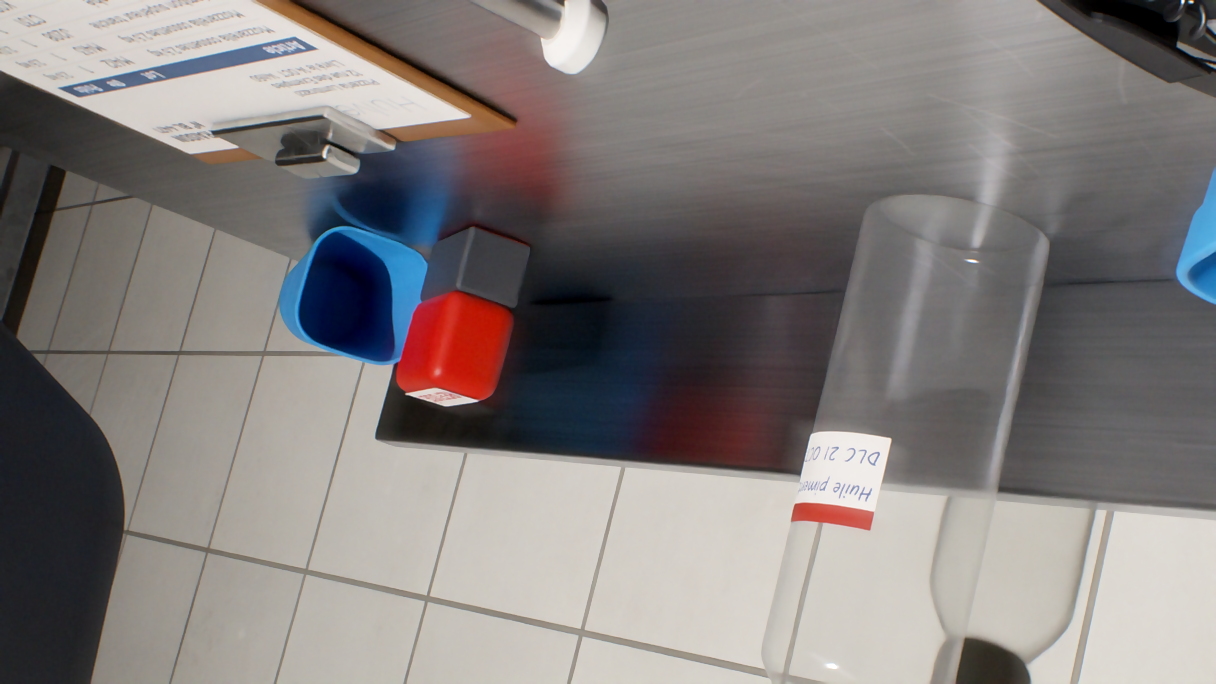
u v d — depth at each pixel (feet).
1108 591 2.033
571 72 1.536
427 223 2.570
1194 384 1.887
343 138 2.109
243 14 1.787
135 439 4.408
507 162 2.142
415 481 3.301
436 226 2.575
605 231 2.361
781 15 1.485
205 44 1.921
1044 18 1.364
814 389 2.350
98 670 4.183
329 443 3.607
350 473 3.503
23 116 2.521
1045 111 1.554
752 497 2.556
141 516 4.243
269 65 1.940
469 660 2.996
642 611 2.676
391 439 3.191
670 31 1.583
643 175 2.055
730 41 1.571
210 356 4.195
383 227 2.668
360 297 3.037
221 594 3.793
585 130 1.937
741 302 2.521
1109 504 1.941
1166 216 1.752
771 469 2.372
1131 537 2.030
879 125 1.693
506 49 1.737
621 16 1.576
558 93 1.833
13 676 0.259
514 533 3.000
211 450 4.041
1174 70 1.300
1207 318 1.898
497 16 1.652
